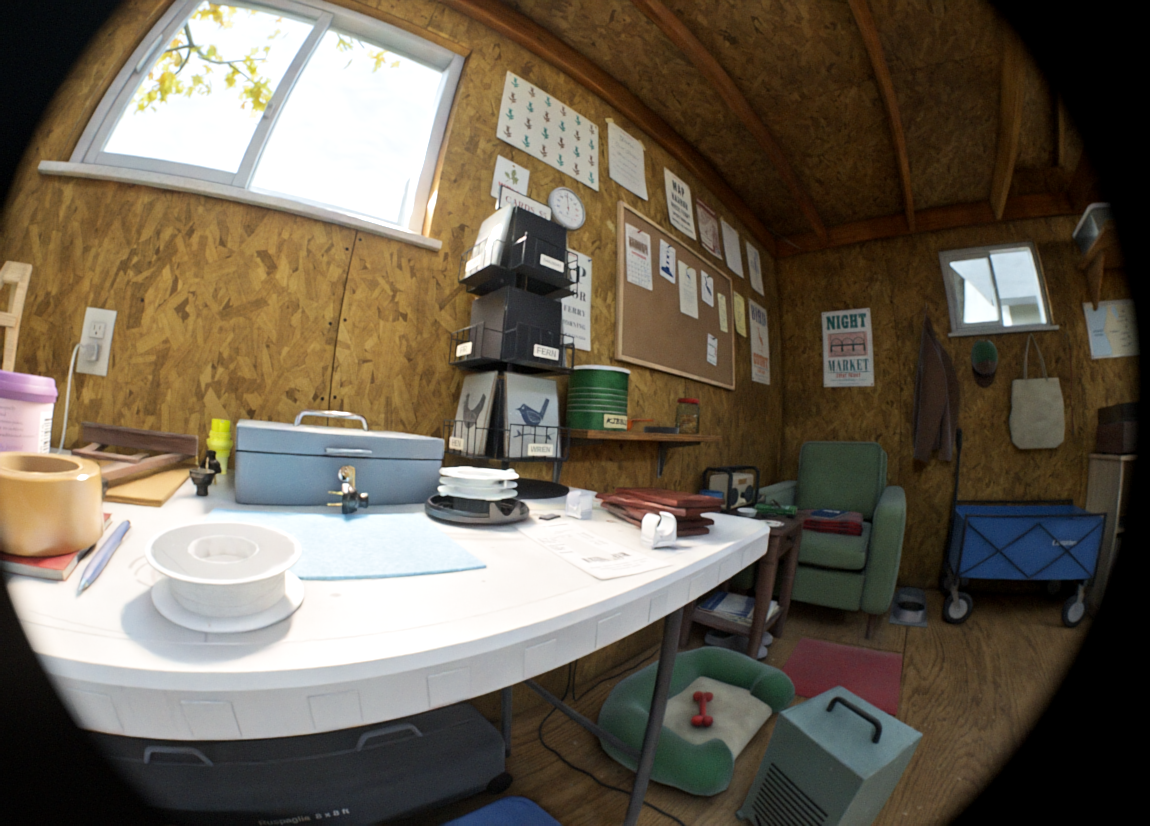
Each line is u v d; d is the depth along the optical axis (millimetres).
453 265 857
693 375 1488
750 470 1915
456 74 899
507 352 667
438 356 830
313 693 118
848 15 680
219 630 122
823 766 357
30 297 248
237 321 555
